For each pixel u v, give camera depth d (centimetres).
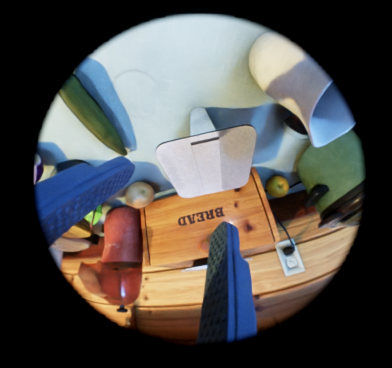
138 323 46.2
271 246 38.0
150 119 23.7
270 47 13.0
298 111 12.2
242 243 33.0
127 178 9.1
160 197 43.4
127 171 8.3
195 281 50.6
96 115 18.6
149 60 16.8
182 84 20.0
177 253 35.7
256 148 32.8
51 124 20.4
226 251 7.3
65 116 20.2
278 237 31.4
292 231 50.4
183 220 37.9
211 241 9.7
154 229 39.0
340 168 23.8
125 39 14.1
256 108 24.6
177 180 24.6
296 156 37.1
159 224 39.1
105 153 27.9
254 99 23.1
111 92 19.1
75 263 68.0
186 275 52.6
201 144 18.9
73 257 68.2
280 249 48.0
